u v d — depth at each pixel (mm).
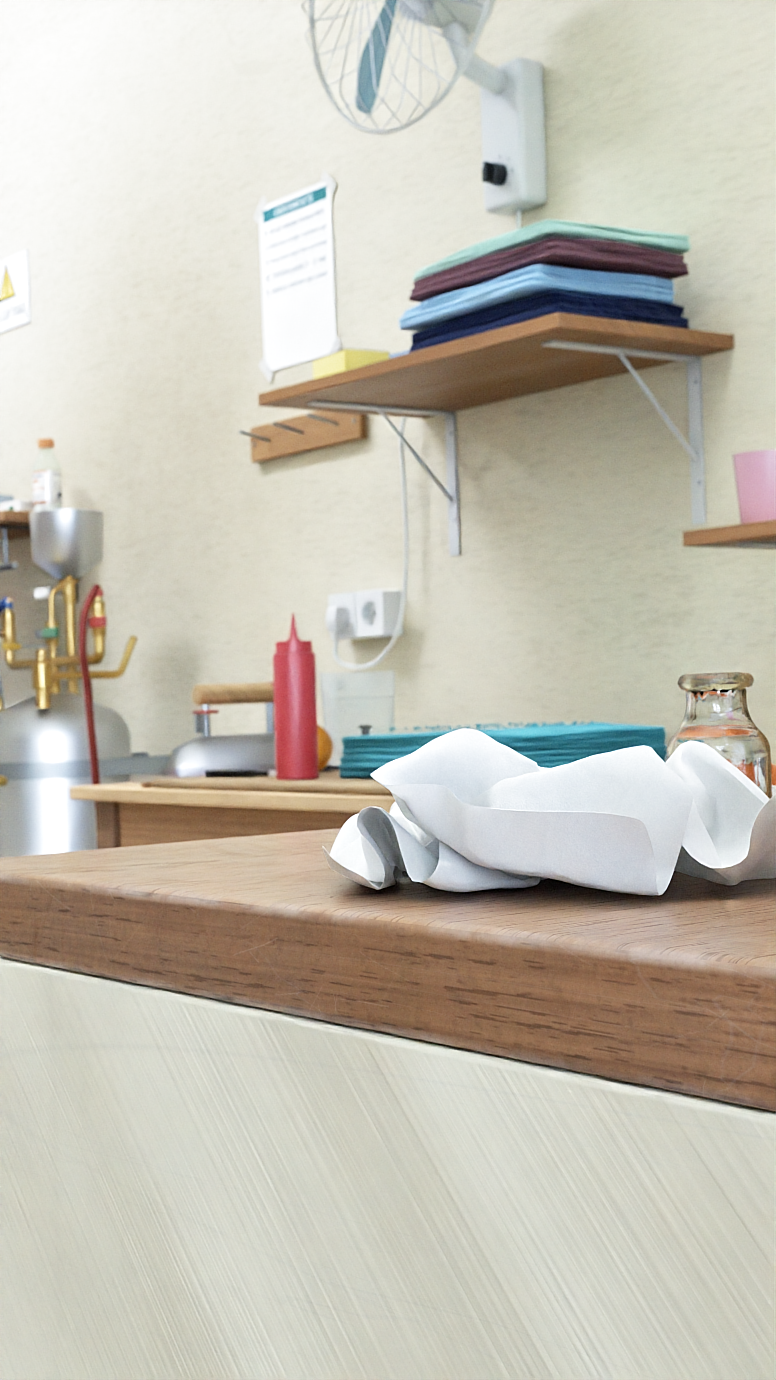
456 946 478
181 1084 588
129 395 3614
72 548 3377
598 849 514
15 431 4001
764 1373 400
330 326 3081
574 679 2644
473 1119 474
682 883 562
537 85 2649
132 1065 612
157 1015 598
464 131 2803
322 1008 526
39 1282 669
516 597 2738
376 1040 507
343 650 3081
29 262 3927
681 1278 418
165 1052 595
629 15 2527
